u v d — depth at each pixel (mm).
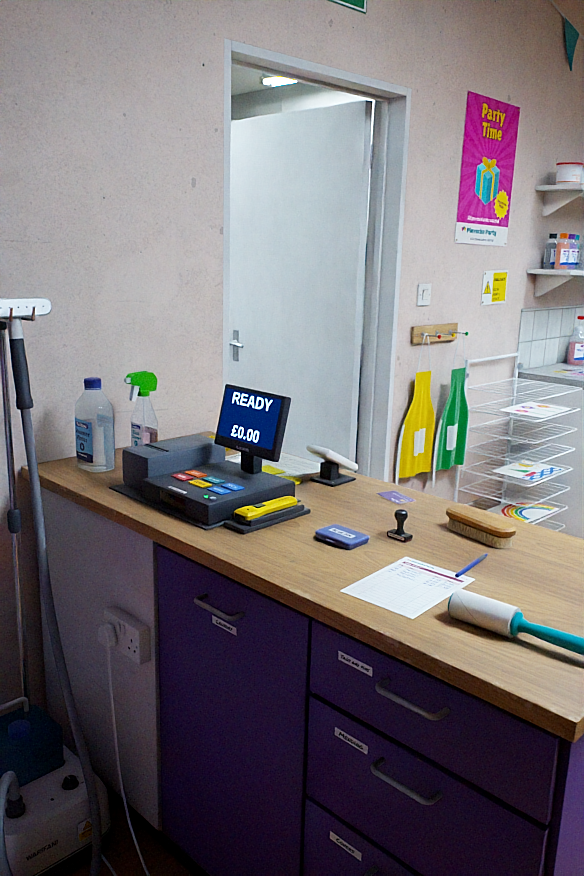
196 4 2112
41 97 1859
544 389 3672
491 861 1135
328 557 1467
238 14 2216
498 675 1074
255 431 1767
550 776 1040
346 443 3228
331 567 1421
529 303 3747
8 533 2020
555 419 3656
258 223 3440
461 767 1147
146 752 1816
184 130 2163
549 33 3405
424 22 2798
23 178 1866
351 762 1317
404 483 3282
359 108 2912
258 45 2288
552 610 1274
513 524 1672
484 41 3077
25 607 2098
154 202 2139
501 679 1064
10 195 1852
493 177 3305
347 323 3123
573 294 4062
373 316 3061
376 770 1228
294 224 3268
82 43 1905
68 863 1796
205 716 1615
